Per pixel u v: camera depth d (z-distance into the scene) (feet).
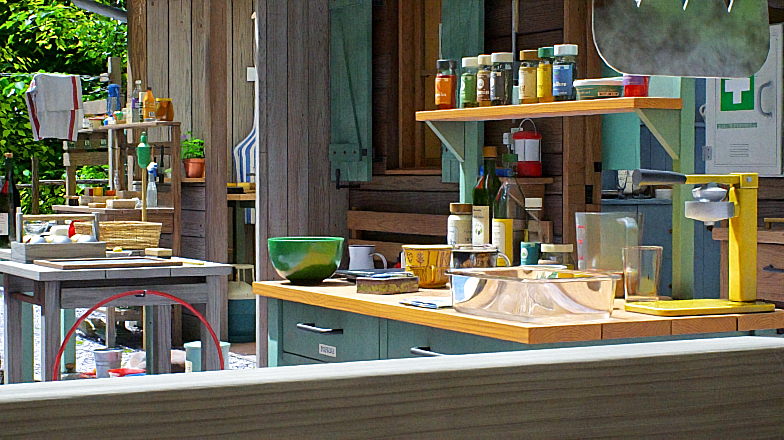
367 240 22.768
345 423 1.251
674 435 1.407
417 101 22.632
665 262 24.259
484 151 10.121
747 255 7.959
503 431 1.322
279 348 9.853
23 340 16.018
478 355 1.372
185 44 33.451
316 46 23.415
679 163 8.548
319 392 1.240
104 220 28.940
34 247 15.243
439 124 10.517
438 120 10.471
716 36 1.692
